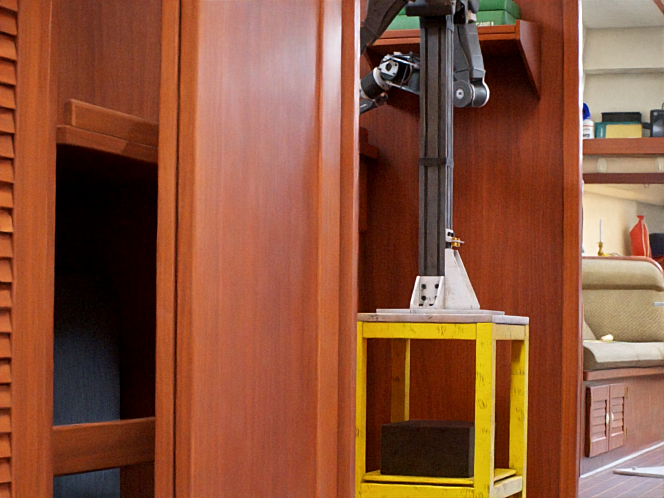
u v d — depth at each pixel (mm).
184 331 1687
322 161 2019
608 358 5528
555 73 3915
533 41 3851
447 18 3501
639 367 6277
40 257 1734
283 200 1915
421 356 4060
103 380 2073
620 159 8192
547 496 3948
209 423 1723
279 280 1909
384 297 4093
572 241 3898
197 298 1689
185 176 1683
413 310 3452
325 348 2041
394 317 3382
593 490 4832
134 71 2224
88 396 2032
